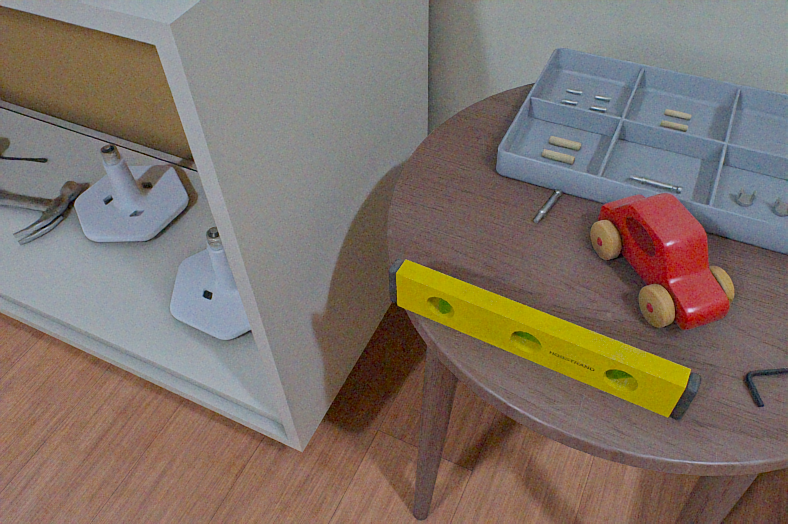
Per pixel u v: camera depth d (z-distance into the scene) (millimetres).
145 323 961
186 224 1091
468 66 846
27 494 962
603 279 540
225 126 490
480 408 1021
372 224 832
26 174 1193
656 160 627
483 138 664
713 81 663
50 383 1084
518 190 613
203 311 942
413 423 1009
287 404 764
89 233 1055
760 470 442
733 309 515
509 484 941
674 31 701
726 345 494
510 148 644
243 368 904
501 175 627
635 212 506
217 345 931
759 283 530
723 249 555
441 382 639
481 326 493
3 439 1021
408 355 1089
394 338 1113
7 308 1014
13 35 1227
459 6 792
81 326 963
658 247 489
